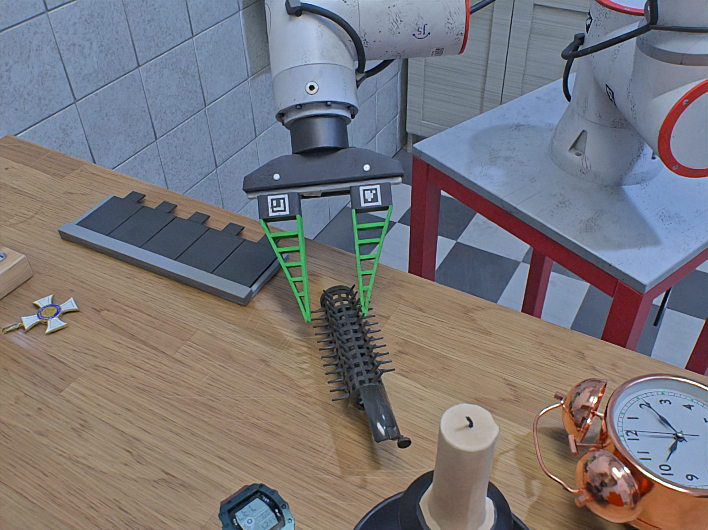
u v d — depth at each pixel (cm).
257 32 153.6
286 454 56.5
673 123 66.4
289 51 61.9
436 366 63.4
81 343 66.4
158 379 62.8
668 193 85.3
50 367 64.2
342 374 59.2
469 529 37.9
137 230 78.3
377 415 54.1
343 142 63.2
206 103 145.8
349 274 73.3
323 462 55.9
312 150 62.7
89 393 61.8
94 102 119.6
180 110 139.4
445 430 34.3
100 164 125.2
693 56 63.2
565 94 91.8
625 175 85.7
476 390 61.2
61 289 72.4
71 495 54.1
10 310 70.1
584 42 82.3
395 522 50.4
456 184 91.6
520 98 104.9
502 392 60.9
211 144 151.7
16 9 101.5
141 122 130.9
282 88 62.4
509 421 58.6
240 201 168.5
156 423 59.1
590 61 81.3
